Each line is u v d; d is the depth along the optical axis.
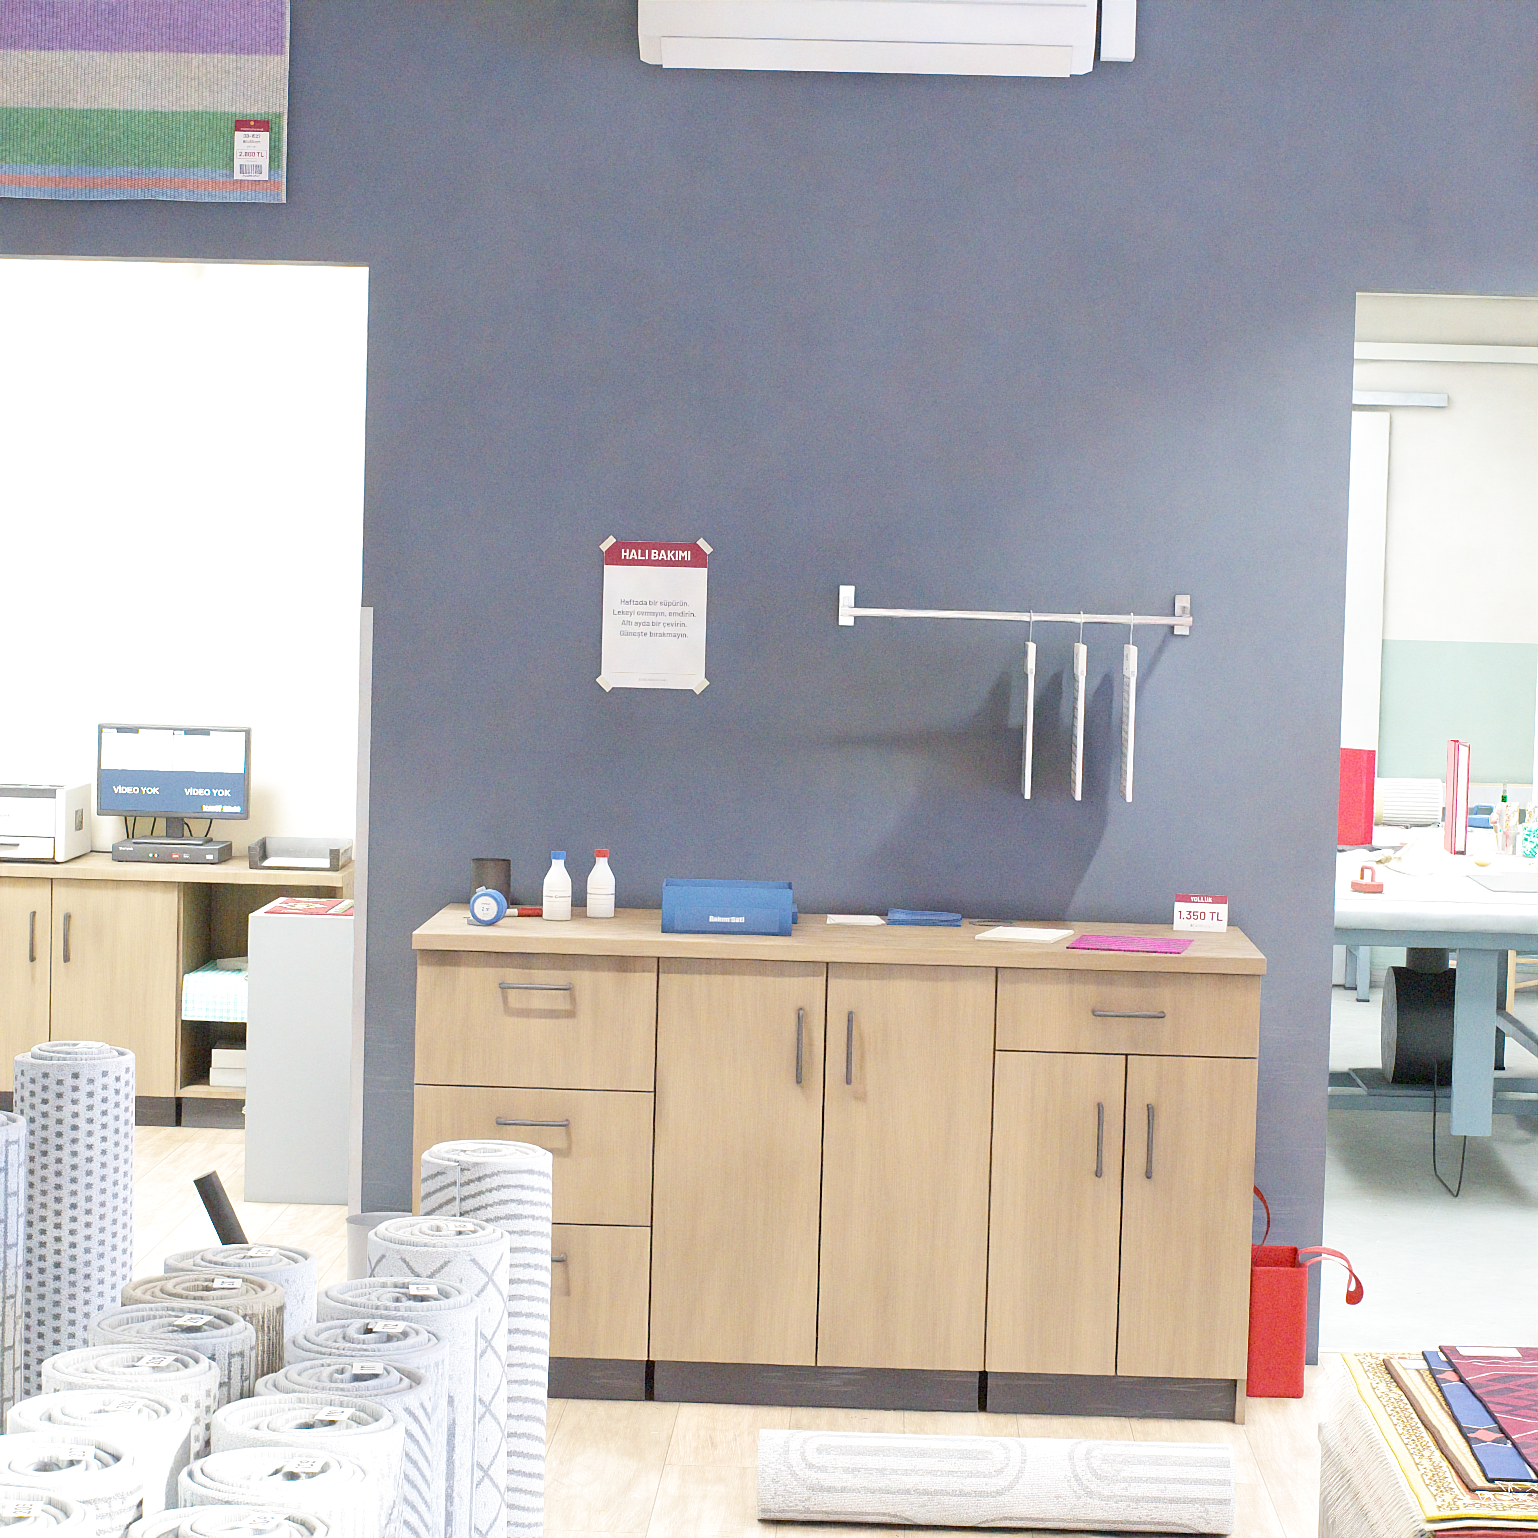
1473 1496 4.944
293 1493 2.894
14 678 10.854
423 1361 3.431
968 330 7.682
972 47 7.466
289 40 7.691
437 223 7.703
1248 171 7.646
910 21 7.450
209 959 10.851
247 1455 3.001
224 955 10.869
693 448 7.713
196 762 10.627
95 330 10.790
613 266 7.697
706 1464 6.809
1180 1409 7.268
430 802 7.771
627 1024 7.203
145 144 7.693
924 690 7.726
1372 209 7.643
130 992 10.413
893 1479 6.354
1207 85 7.639
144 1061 10.423
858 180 7.672
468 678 7.754
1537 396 14.588
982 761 7.731
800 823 7.750
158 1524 2.807
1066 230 7.664
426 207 7.702
